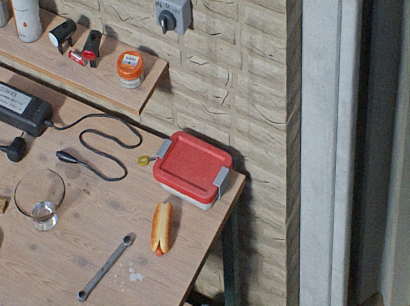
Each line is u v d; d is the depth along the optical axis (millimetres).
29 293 2870
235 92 2911
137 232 2953
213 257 3369
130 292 2856
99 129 3144
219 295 3471
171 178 2960
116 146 3109
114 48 2996
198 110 3021
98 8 2978
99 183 3044
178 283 2863
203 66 2911
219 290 3455
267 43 2749
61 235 2960
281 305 3340
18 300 2861
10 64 3307
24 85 3245
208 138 3063
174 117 3088
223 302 3480
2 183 3061
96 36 2936
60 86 3255
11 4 3103
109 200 3012
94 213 2992
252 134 2970
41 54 2998
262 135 2954
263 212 3133
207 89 2952
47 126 3160
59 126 3157
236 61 2839
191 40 2878
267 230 3170
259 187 3082
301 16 2775
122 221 2974
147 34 2948
